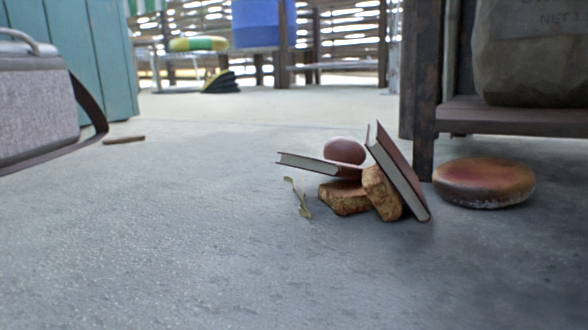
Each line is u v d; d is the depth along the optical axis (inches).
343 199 17.38
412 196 16.57
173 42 121.80
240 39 110.75
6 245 16.55
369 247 14.79
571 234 14.88
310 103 66.90
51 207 21.02
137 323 11.01
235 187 22.90
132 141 39.55
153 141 38.97
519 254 13.73
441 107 25.42
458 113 22.45
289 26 110.23
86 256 15.20
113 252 15.42
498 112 22.08
